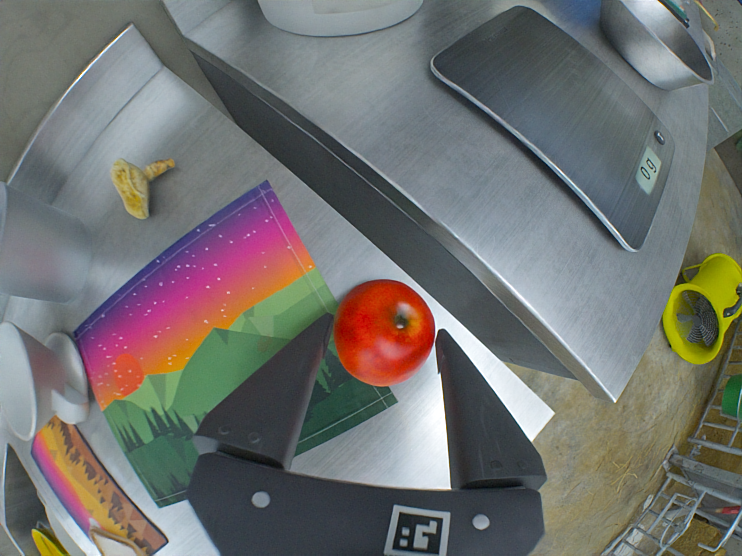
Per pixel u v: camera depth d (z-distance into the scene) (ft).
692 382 3.448
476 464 0.363
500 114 0.767
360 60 0.861
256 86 0.890
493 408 0.460
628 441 3.369
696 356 2.819
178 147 0.896
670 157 0.763
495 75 0.789
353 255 0.840
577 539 3.130
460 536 0.261
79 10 0.440
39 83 0.507
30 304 0.821
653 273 0.763
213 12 0.918
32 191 0.739
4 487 0.636
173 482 0.738
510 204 0.791
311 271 0.830
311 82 0.849
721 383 3.207
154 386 0.784
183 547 0.699
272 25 0.897
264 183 0.866
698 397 3.382
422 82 0.847
